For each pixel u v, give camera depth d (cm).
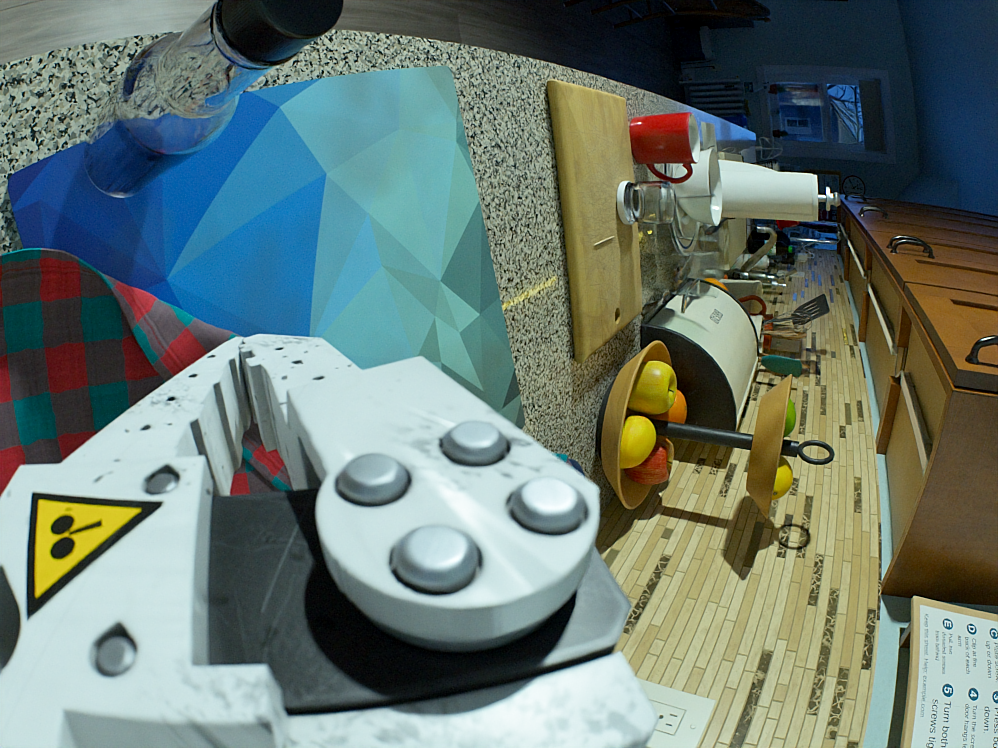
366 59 29.1
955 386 36.1
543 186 49.9
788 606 50.5
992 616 32.6
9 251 13.7
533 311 50.9
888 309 84.4
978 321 46.1
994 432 33.3
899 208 161.5
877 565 51.2
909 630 37.9
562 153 50.2
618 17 283.9
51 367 16.1
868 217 129.8
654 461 68.5
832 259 207.8
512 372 48.5
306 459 5.3
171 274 21.1
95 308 17.7
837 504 64.8
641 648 50.7
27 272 14.2
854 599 47.7
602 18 262.8
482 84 39.6
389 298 34.3
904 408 63.2
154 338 19.5
